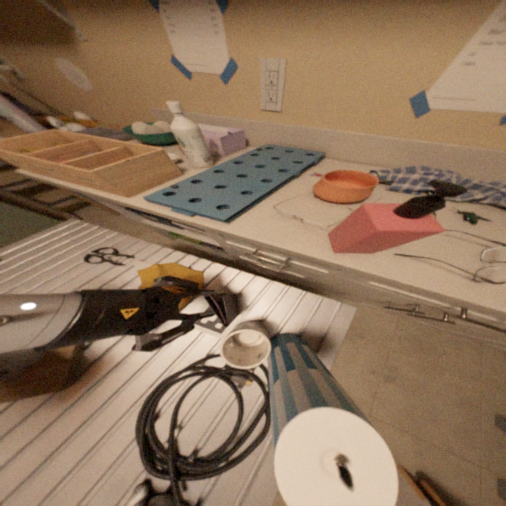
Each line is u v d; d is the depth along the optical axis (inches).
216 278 14.85
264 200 15.08
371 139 17.20
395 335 35.88
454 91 12.45
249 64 15.02
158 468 7.71
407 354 33.71
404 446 25.87
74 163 13.75
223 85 17.42
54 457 8.33
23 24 18.27
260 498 7.43
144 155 13.55
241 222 13.16
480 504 22.68
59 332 4.40
